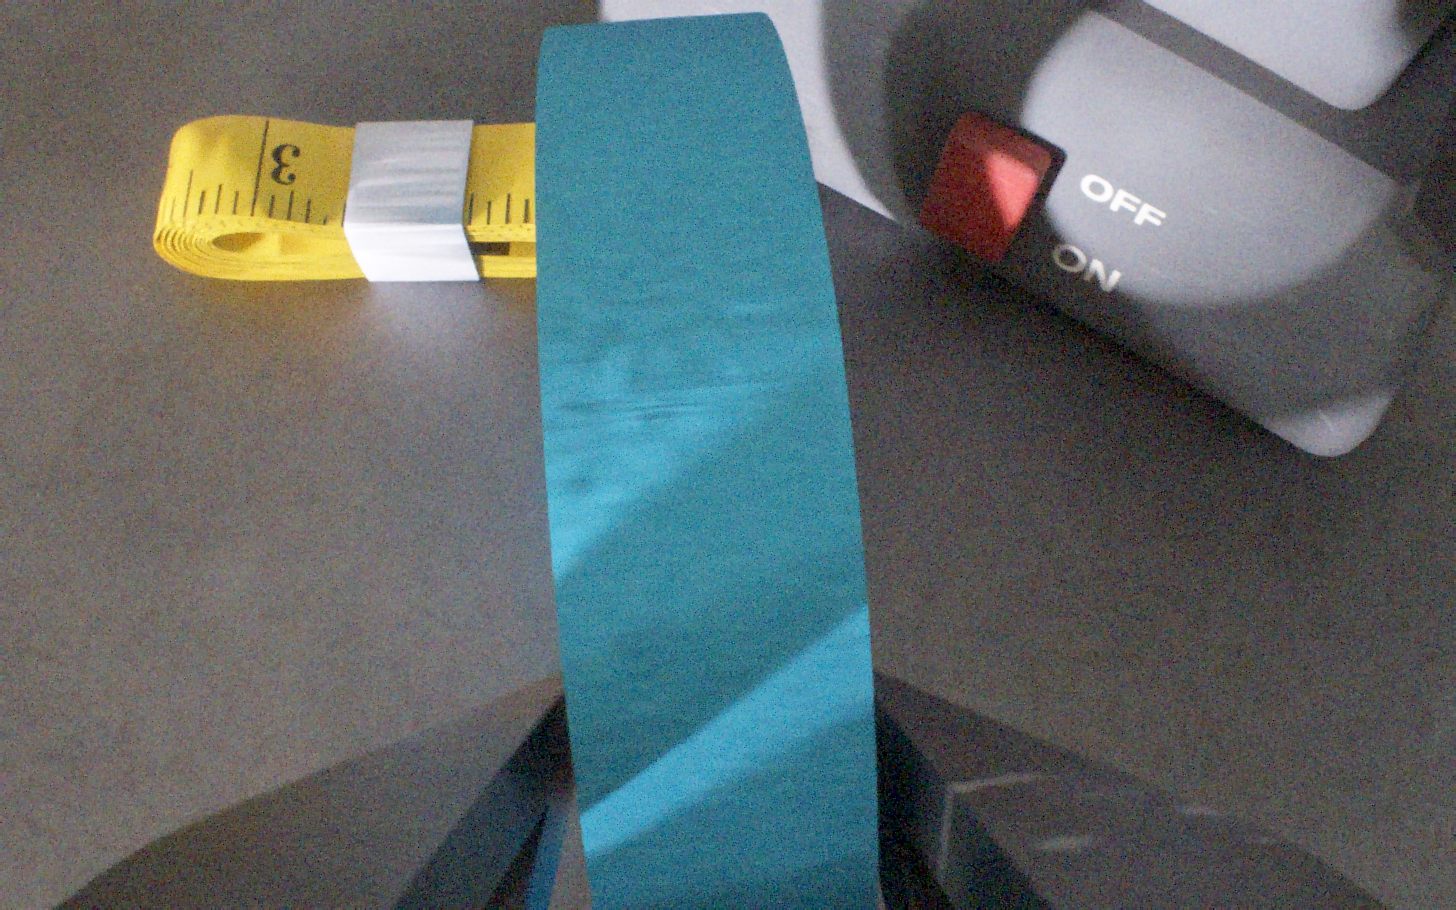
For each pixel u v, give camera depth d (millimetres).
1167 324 233
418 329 250
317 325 250
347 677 230
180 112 264
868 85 226
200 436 243
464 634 233
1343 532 242
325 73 267
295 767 225
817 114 238
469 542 238
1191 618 236
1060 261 235
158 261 253
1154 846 88
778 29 226
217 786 223
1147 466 245
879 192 246
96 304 250
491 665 231
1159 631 236
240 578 235
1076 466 245
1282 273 209
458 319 251
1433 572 240
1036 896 82
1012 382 249
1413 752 229
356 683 230
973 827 97
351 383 246
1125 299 234
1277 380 228
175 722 226
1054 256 235
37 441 241
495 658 232
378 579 235
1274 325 219
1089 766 106
